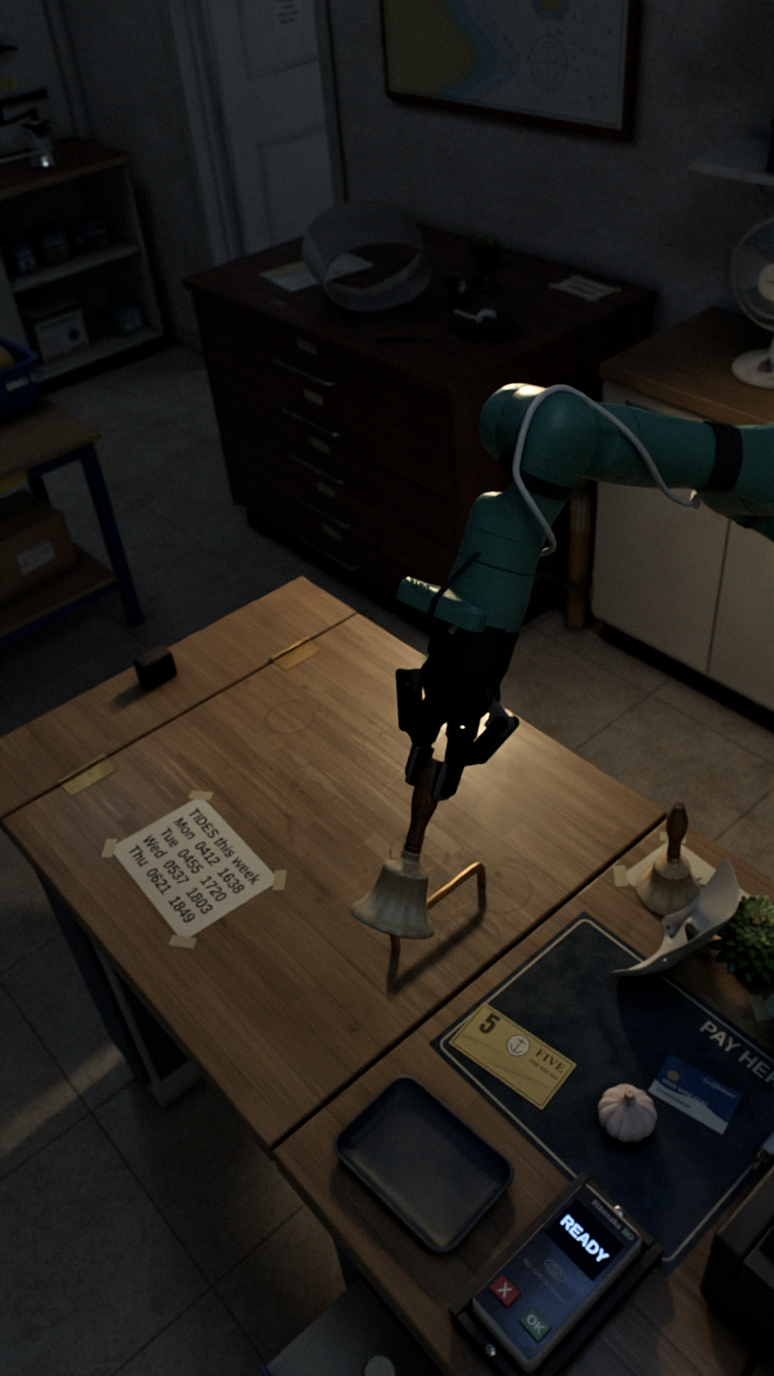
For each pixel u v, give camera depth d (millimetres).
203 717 1702
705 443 990
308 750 1624
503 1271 996
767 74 2452
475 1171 1114
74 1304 1911
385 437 2926
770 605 2600
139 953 1362
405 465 2917
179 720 1701
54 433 3060
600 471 945
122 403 4767
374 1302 1296
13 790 1608
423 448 2817
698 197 2734
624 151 2835
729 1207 1071
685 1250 1043
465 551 924
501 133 3120
